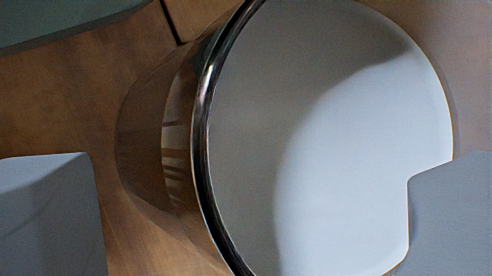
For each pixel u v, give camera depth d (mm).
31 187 90
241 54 157
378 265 164
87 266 111
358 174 163
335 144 162
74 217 106
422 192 75
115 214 254
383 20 164
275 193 158
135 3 216
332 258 161
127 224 255
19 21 206
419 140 167
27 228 90
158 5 259
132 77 256
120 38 255
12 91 246
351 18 163
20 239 89
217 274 262
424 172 85
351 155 163
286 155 159
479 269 55
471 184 80
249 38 157
